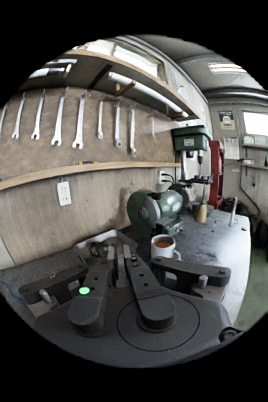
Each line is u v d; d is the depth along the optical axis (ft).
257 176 4.331
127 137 1.770
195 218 2.294
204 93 4.200
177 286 0.207
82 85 0.969
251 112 3.240
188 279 0.190
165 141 2.460
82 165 1.038
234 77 1.795
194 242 1.575
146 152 2.125
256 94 1.821
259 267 2.740
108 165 1.242
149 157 2.204
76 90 0.997
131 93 1.451
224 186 6.154
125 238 1.687
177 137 2.525
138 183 2.235
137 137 1.908
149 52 1.421
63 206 1.364
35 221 1.090
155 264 0.250
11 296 0.330
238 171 5.222
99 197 1.737
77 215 1.530
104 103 1.321
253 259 3.349
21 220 0.935
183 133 2.302
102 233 1.766
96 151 1.476
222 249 1.298
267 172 3.738
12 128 0.549
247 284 2.328
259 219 4.266
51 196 1.223
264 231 3.498
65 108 0.974
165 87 1.259
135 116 1.768
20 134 0.674
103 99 1.284
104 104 1.327
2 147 0.527
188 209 2.256
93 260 1.282
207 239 1.593
